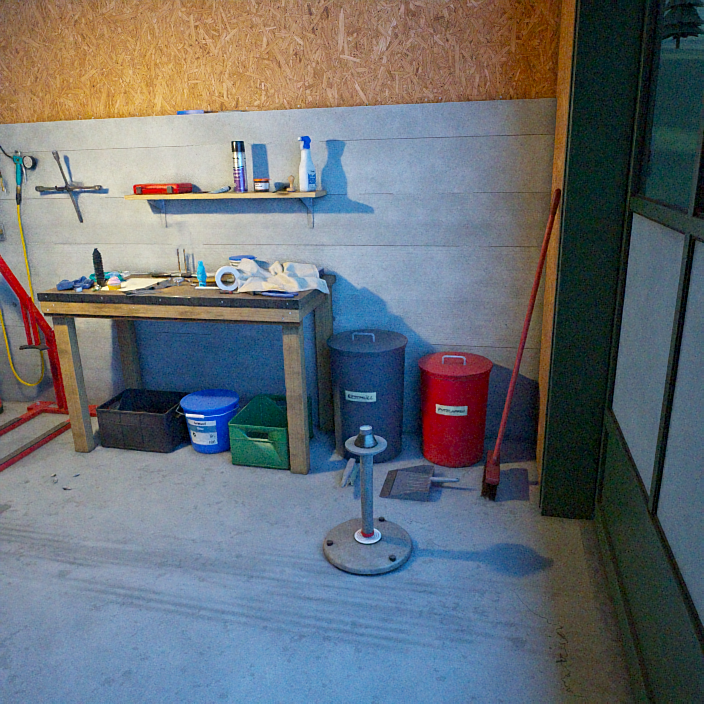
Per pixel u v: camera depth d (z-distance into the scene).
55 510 2.615
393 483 2.761
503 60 2.742
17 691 1.706
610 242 2.122
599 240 2.128
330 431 3.320
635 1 1.895
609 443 2.269
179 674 1.755
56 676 1.755
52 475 2.902
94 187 3.200
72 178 3.303
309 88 2.973
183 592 2.095
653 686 1.522
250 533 2.423
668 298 1.570
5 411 3.699
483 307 2.996
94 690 1.706
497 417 3.147
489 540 2.340
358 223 3.016
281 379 3.372
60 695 1.691
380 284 3.082
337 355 2.840
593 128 2.029
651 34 1.879
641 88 1.936
